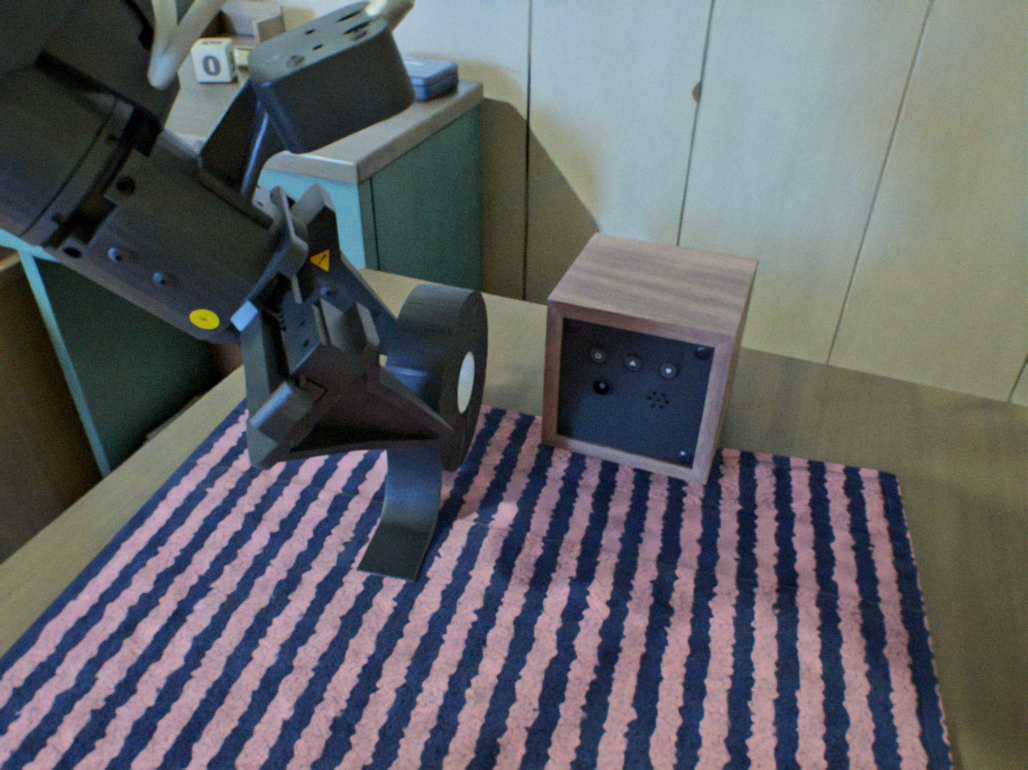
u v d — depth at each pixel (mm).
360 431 312
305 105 251
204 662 297
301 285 306
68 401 936
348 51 246
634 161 742
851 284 730
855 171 676
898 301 720
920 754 272
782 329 777
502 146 783
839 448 409
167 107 255
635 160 741
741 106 681
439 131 678
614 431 381
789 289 753
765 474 386
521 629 311
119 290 270
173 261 262
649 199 757
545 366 374
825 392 448
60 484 953
